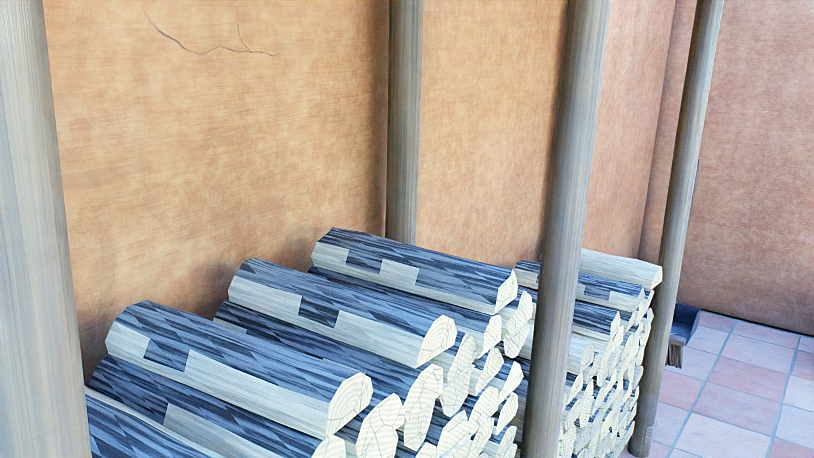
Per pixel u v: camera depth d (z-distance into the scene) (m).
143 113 0.995
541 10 2.060
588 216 2.838
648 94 3.235
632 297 1.915
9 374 0.427
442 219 1.804
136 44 0.964
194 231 1.117
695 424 2.613
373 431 0.872
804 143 3.177
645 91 3.181
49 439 0.451
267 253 1.272
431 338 0.938
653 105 3.349
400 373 0.943
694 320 3.308
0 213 0.398
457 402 1.063
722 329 3.407
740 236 3.417
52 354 0.440
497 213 2.084
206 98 1.085
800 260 3.299
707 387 2.872
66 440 0.461
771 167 3.273
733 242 3.440
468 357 1.070
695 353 3.154
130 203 1.007
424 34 1.562
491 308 1.093
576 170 1.243
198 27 1.045
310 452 0.768
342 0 1.307
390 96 1.415
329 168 1.373
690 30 3.321
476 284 1.108
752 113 3.262
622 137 3.020
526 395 1.528
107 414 0.697
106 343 0.929
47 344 0.436
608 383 1.867
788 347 3.253
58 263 0.434
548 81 2.210
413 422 0.956
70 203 0.929
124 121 0.972
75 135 0.916
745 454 2.446
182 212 1.089
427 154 1.676
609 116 2.808
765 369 3.038
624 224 3.336
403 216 1.477
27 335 0.424
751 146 3.297
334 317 0.995
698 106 2.045
